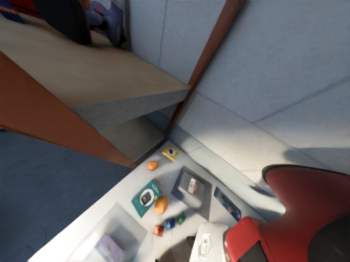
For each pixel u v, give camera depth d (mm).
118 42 275
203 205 394
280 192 110
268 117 191
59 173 849
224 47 169
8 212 625
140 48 295
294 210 85
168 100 182
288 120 174
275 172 134
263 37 136
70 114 66
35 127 56
